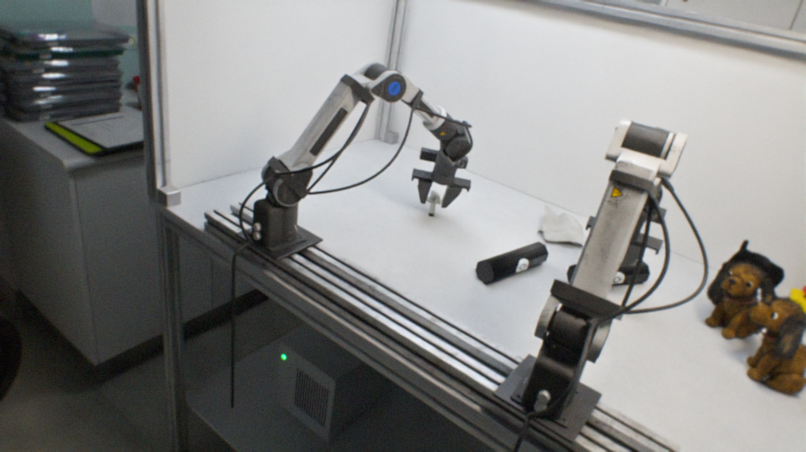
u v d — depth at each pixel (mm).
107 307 1760
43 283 1886
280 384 1613
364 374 1562
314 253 1094
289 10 1416
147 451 1689
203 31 1242
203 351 2124
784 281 1304
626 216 717
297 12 1440
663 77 1347
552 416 764
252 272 1104
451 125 1188
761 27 1164
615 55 1402
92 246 1636
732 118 1279
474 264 1230
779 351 921
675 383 954
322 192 1043
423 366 891
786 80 1194
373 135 1924
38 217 1732
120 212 1670
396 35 1756
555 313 766
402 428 1635
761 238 1310
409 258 1211
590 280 736
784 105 1209
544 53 1516
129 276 1785
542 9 1485
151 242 1806
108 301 1755
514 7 1532
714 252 1384
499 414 819
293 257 1068
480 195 1603
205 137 1359
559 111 1535
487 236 1367
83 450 1656
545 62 1521
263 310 2411
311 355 1514
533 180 1643
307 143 1035
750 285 1036
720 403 923
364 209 1402
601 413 804
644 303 1186
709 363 1022
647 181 704
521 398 791
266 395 1672
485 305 1088
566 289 749
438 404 893
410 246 1261
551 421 766
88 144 1544
